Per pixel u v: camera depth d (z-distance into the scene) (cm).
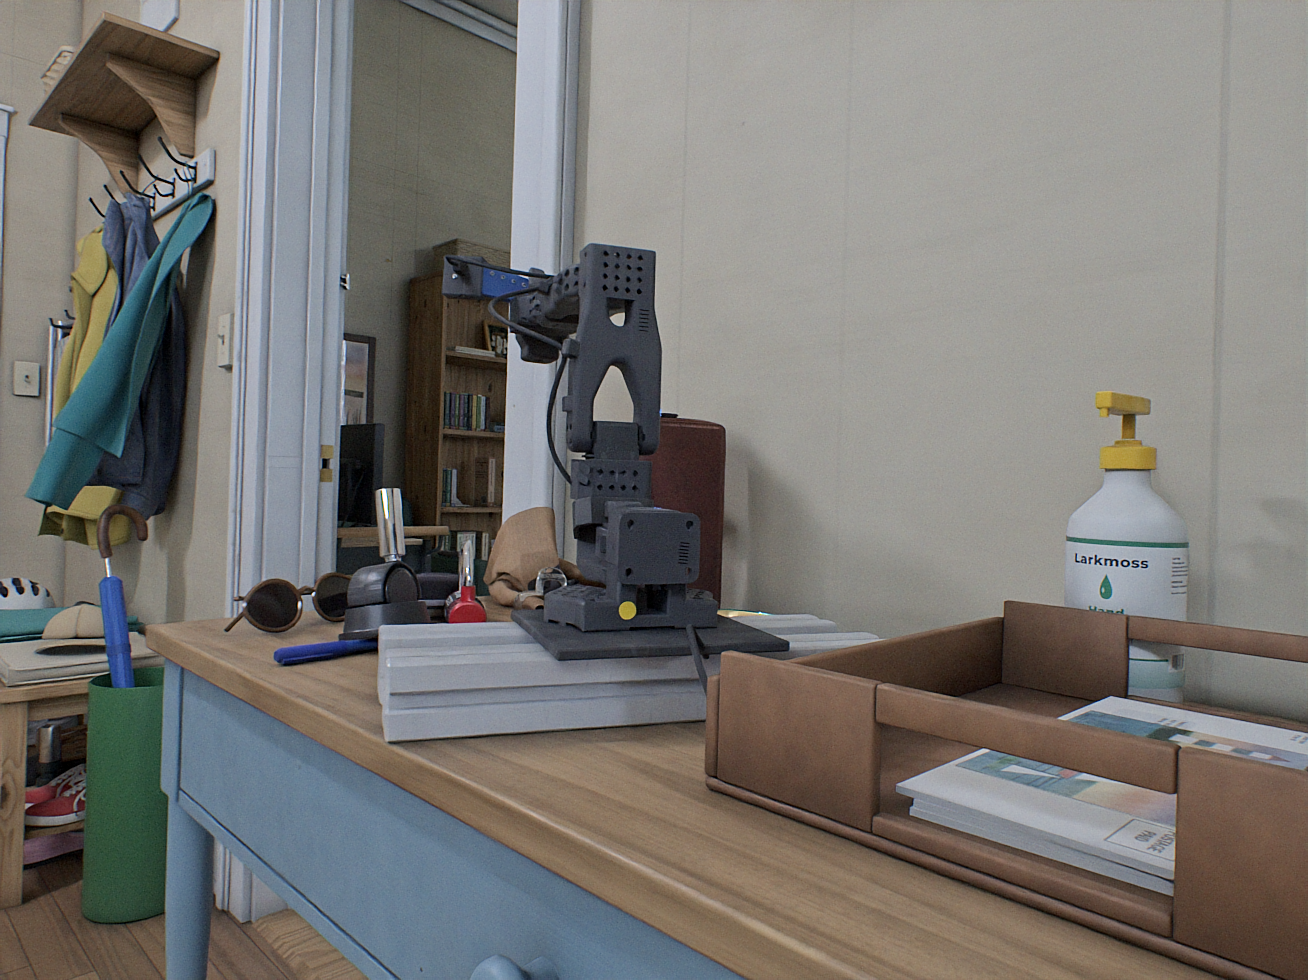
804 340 83.7
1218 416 59.1
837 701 33.6
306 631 72.7
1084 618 54.8
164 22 233.6
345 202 190.2
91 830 177.0
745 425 88.6
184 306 219.4
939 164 74.1
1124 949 25.9
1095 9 65.4
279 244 178.8
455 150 418.1
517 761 41.3
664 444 82.7
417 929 43.9
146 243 213.7
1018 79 69.4
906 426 75.7
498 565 90.4
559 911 35.9
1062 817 32.3
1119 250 63.8
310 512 183.2
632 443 59.4
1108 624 53.8
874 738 32.6
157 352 213.2
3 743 179.8
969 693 55.3
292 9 179.7
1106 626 53.8
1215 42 59.8
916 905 28.3
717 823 34.5
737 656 37.2
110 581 190.9
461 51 419.3
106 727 176.0
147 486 210.7
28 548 302.0
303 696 51.9
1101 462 57.3
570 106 108.3
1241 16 58.7
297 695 52.1
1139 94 63.1
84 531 237.1
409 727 43.6
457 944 41.2
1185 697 60.1
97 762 176.5
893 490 76.5
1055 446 66.7
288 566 181.4
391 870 45.9
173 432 217.9
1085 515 56.3
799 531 83.5
